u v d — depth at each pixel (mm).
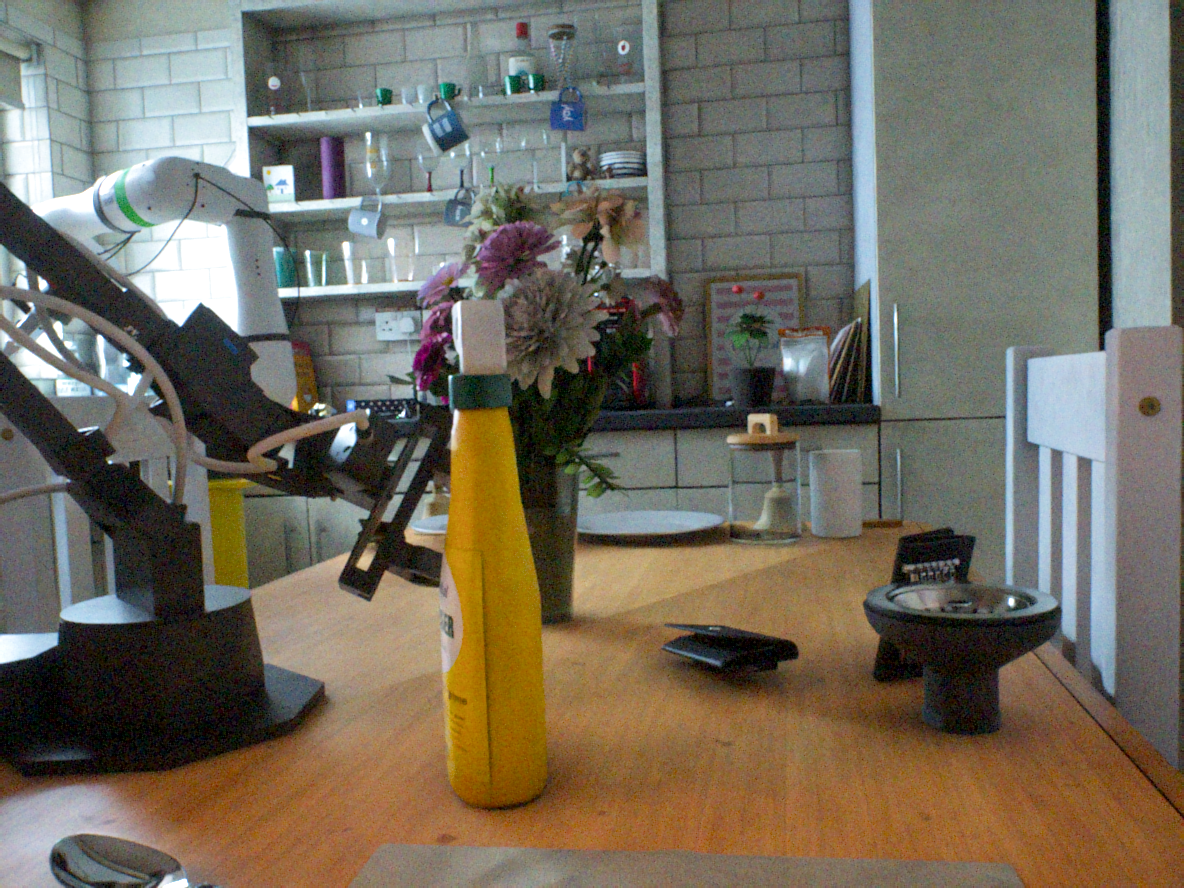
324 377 3203
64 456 639
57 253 636
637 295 3019
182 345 690
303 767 599
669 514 1592
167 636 644
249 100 3002
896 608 608
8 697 662
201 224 3244
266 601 1101
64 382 3053
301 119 2938
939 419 2390
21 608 1096
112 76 3268
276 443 611
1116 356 693
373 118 2951
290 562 2628
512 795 526
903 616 599
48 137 3101
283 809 539
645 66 2761
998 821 493
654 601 1028
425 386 940
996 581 2371
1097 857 453
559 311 826
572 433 934
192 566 671
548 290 830
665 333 2795
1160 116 1992
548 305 823
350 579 709
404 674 792
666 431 2482
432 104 2855
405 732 655
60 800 562
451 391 557
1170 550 691
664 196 2956
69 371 605
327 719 688
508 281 859
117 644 638
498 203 1008
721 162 2953
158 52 3236
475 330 528
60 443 639
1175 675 695
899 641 606
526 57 2914
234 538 2016
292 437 607
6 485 1089
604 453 2467
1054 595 971
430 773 582
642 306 2759
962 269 2342
